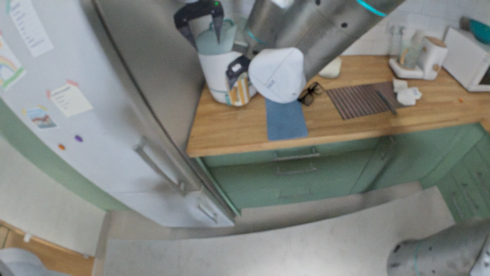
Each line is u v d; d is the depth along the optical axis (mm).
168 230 1314
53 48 258
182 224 1234
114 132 491
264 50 302
